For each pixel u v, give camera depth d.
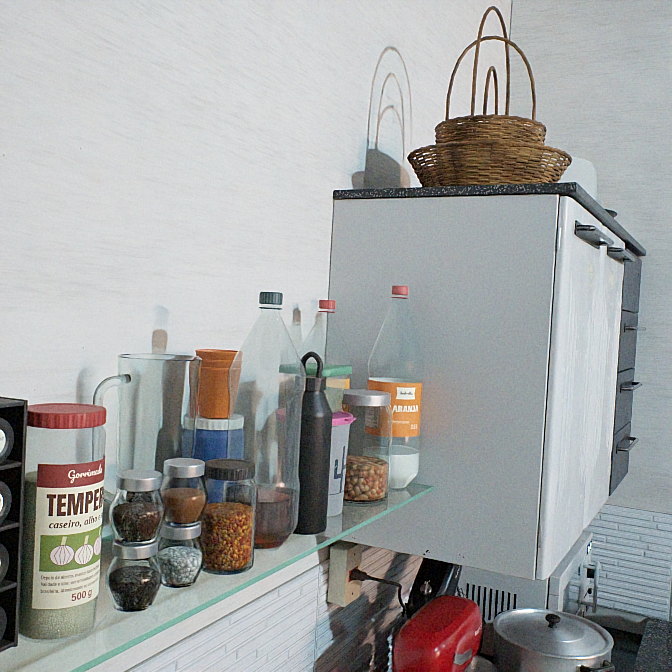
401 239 1.440
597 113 2.395
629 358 2.194
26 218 0.864
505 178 1.433
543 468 1.317
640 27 2.335
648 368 2.327
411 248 1.430
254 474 0.902
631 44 2.347
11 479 0.669
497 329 1.353
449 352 1.396
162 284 1.075
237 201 1.223
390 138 1.734
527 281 1.328
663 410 2.307
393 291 1.367
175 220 1.092
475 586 2.004
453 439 1.392
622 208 2.361
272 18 1.279
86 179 0.939
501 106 2.499
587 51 2.409
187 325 1.130
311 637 1.528
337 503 1.162
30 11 0.851
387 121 1.714
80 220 0.934
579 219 1.378
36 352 0.888
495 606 1.978
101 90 0.952
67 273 0.922
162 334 1.082
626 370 2.157
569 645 1.655
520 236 1.334
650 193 2.323
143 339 1.048
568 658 1.606
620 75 2.363
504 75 2.508
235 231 1.223
